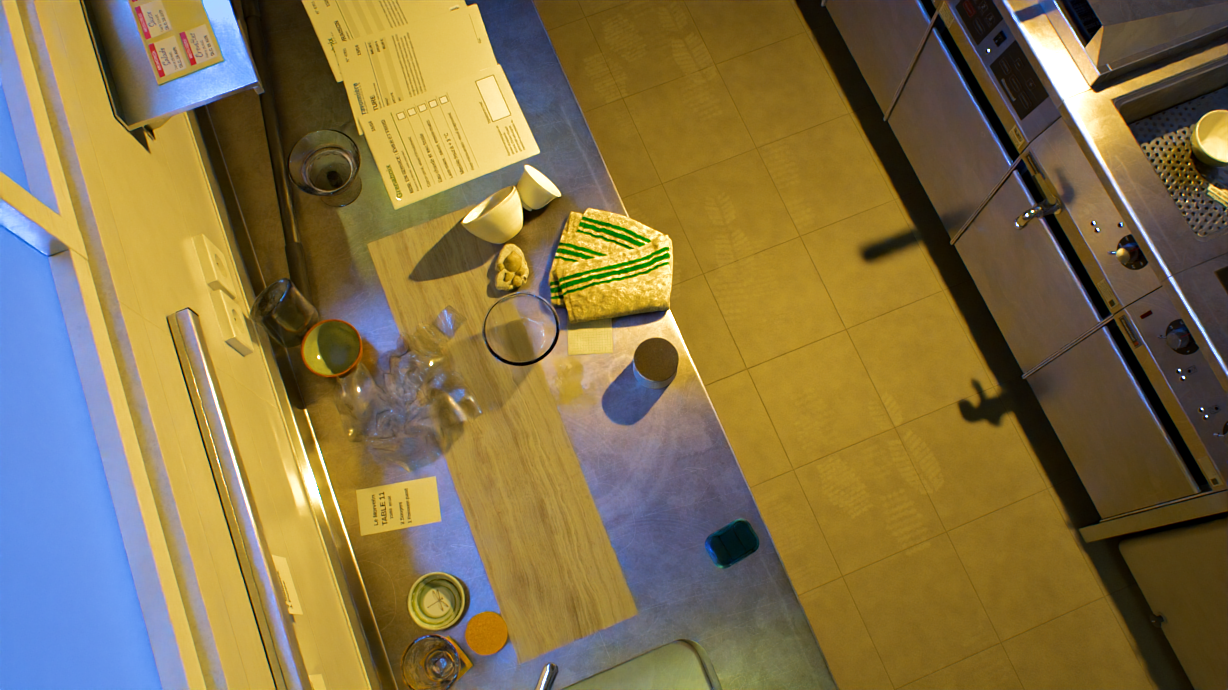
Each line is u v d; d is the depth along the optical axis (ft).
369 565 5.680
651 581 5.654
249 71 4.858
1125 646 8.385
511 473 5.822
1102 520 8.135
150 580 3.414
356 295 6.134
